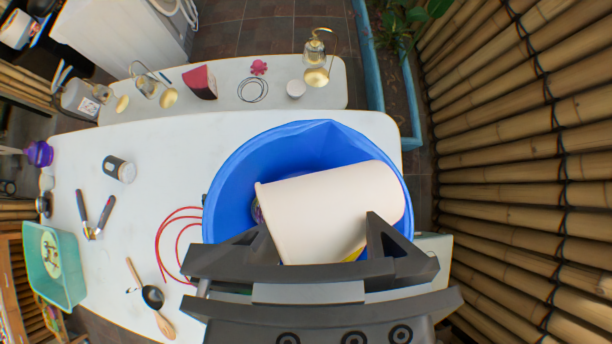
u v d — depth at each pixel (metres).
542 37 0.329
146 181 0.530
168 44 1.059
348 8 1.436
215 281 0.084
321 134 0.306
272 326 0.060
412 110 1.119
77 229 0.507
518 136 0.551
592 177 0.234
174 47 1.107
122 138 0.547
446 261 0.859
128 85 0.894
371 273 0.068
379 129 0.546
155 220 0.517
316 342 0.055
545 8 0.274
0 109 1.192
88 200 0.521
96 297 0.474
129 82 0.896
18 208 0.848
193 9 1.371
